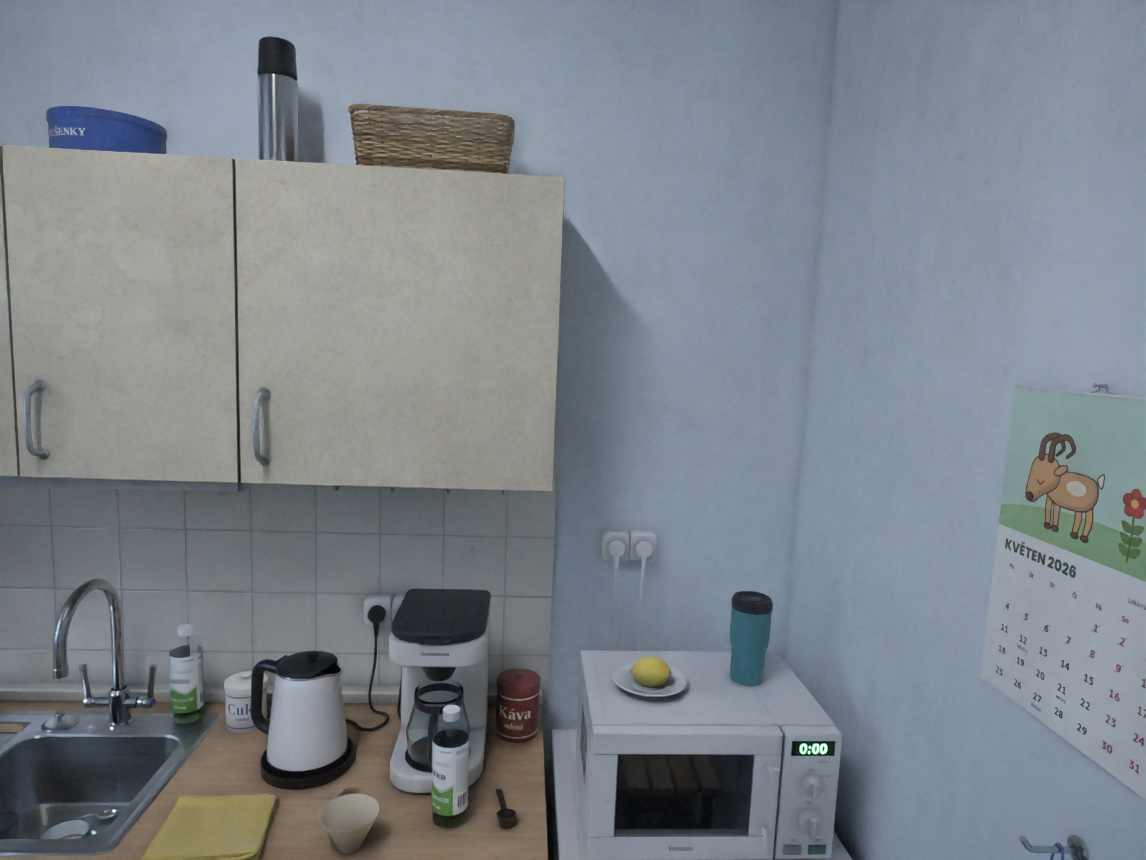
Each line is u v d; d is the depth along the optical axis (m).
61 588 1.681
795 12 1.624
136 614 1.699
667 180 1.654
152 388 1.334
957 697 1.105
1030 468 0.952
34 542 1.663
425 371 1.361
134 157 1.281
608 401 1.712
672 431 1.731
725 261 1.686
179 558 1.689
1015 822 0.968
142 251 1.302
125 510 1.667
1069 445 0.885
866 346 1.439
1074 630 0.868
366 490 1.695
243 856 1.187
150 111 1.568
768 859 1.328
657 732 1.266
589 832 1.279
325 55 1.575
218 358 1.335
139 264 1.305
